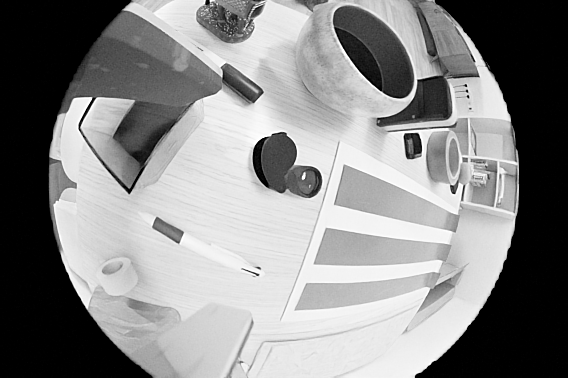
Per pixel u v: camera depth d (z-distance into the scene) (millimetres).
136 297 158
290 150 183
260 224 206
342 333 272
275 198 209
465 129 1281
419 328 620
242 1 108
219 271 195
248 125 193
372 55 192
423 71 1401
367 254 261
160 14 132
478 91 1052
